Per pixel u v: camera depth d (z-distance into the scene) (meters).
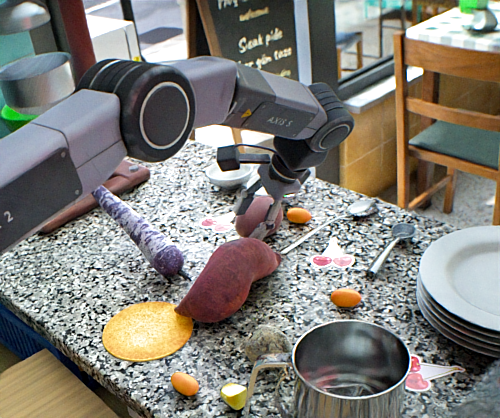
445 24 2.059
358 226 0.909
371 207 0.933
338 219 0.934
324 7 2.031
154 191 1.130
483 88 2.799
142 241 0.916
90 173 0.500
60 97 1.025
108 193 0.953
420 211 2.510
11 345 1.549
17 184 0.465
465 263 0.730
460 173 2.657
